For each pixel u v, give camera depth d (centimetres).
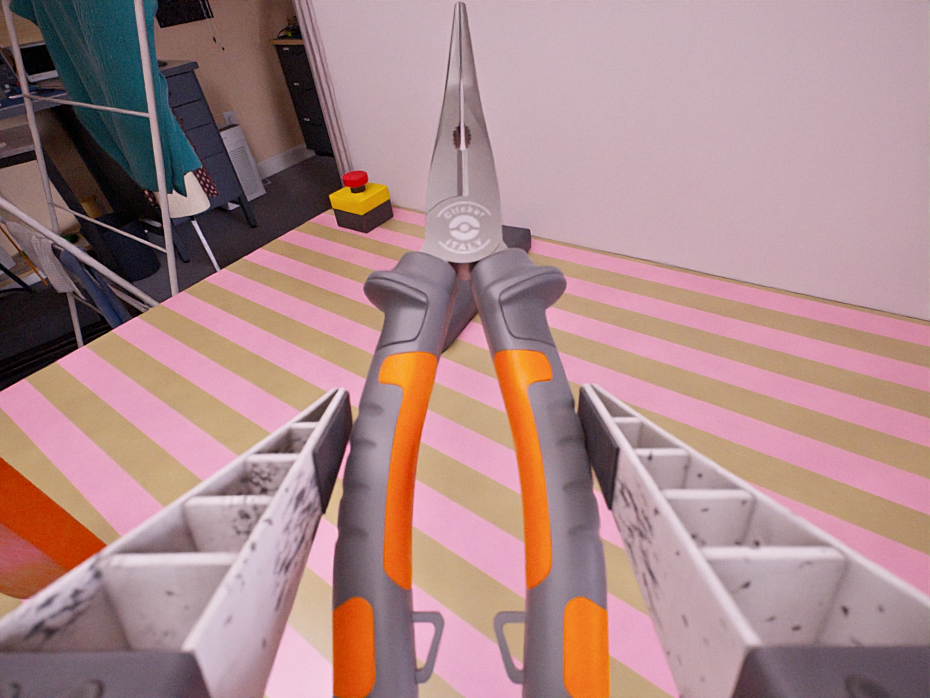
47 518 30.8
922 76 39.2
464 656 30.5
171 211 213.1
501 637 11.4
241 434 47.0
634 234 61.3
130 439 48.1
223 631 6.8
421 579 34.5
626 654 29.7
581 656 10.6
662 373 47.1
